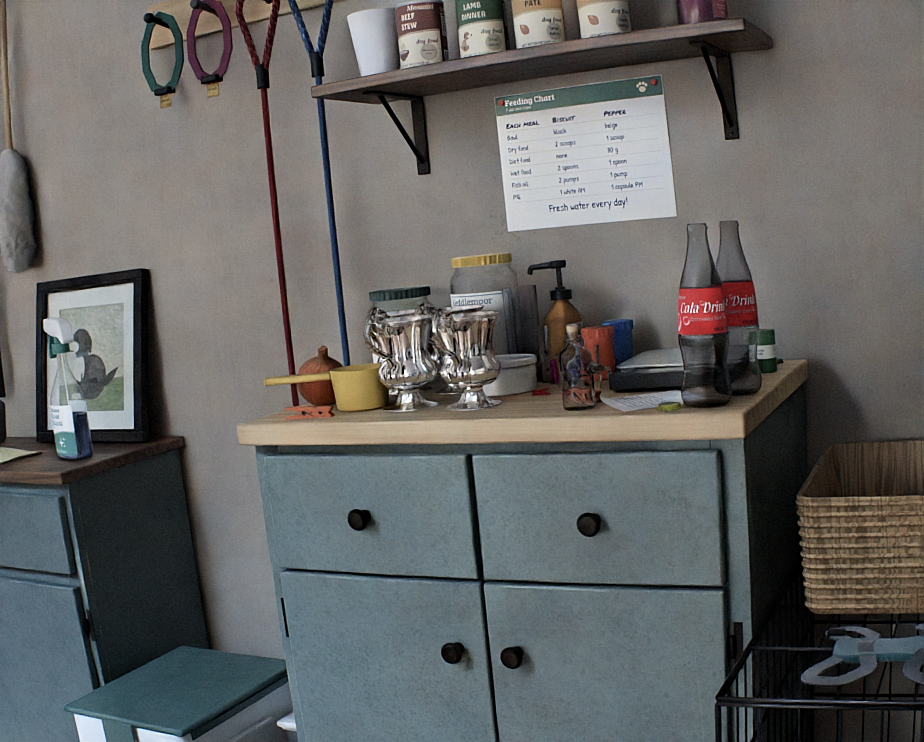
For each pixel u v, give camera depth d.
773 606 1.380
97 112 2.191
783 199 1.632
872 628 1.660
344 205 1.964
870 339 1.604
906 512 1.246
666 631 1.327
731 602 1.307
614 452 1.332
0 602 2.034
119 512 2.033
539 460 1.368
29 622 2.002
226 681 1.909
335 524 1.514
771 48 1.595
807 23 1.571
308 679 1.578
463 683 1.463
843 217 1.595
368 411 1.555
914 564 1.253
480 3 1.653
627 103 1.713
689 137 1.681
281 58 1.978
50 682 2.004
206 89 2.061
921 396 1.581
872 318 1.598
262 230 2.048
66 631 1.955
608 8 1.569
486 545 1.417
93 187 2.222
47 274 2.316
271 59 1.988
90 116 2.201
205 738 1.754
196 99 2.074
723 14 1.513
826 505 1.285
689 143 1.682
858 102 1.557
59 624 1.961
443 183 1.874
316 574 1.544
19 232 2.252
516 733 1.440
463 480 1.418
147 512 2.103
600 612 1.362
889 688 1.613
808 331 1.645
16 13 2.268
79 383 2.252
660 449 1.320
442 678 1.477
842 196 1.591
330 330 2.014
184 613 2.180
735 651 1.310
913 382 1.584
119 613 2.014
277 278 2.048
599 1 1.569
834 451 1.578
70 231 2.267
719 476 1.279
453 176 1.864
